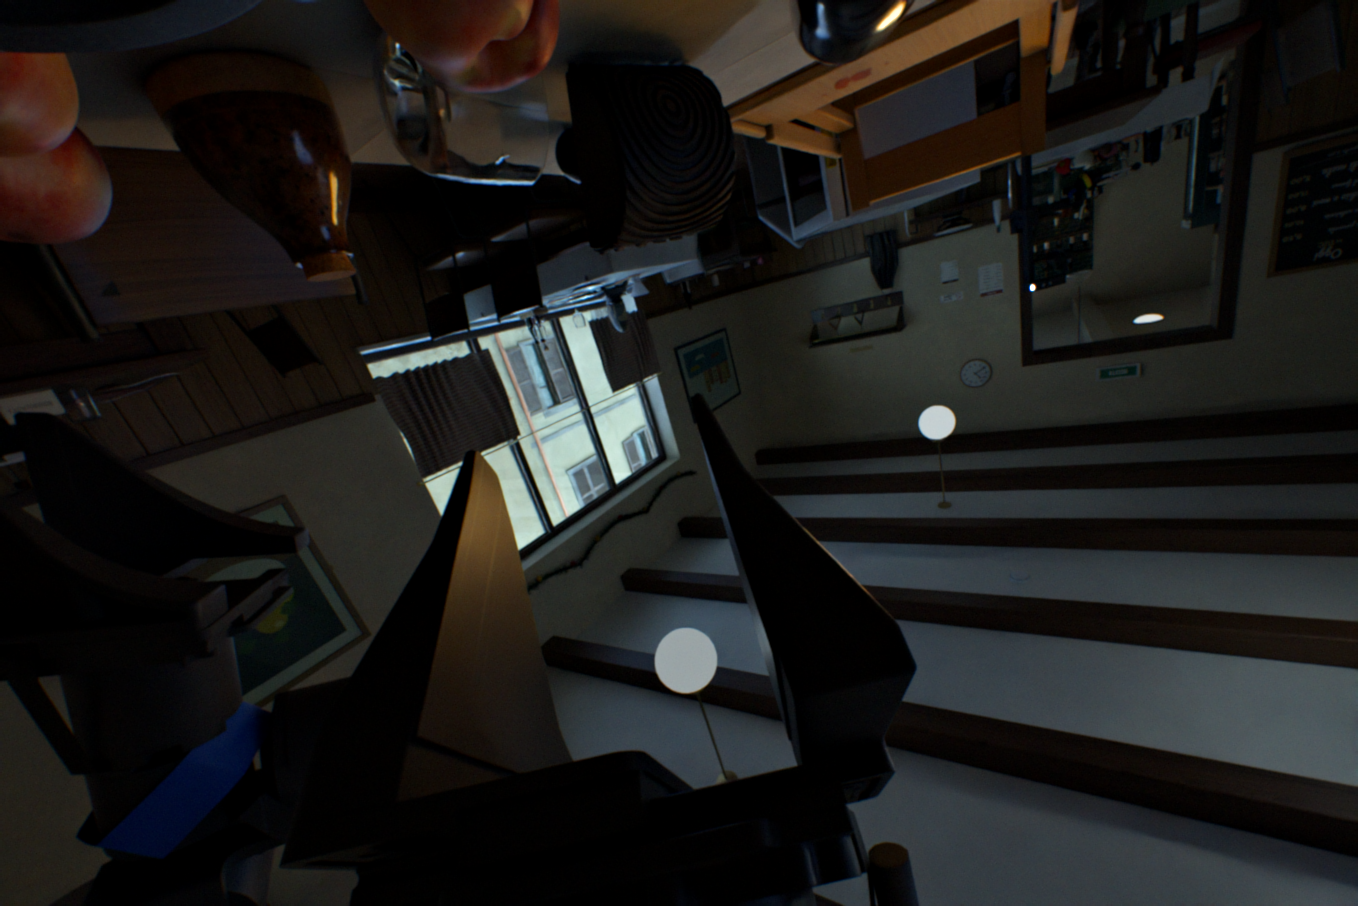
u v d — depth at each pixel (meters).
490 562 0.126
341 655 2.579
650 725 2.871
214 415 2.199
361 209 2.686
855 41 0.318
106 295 0.603
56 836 1.825
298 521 2.421
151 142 0.379
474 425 3.163
